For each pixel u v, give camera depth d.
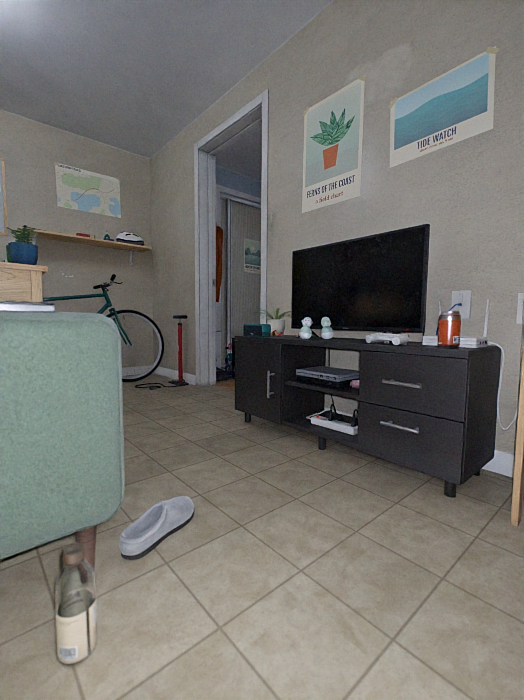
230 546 0.880
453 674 0.564
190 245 3.038
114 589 0.736
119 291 3.471
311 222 1.981
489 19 1.285
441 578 0.776
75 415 0.672
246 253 4.118
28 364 0.616
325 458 1.450
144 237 3.602
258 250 4.239
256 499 1.112
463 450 1.070
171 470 1.321
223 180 3.792
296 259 1.839
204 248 2.953
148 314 3.688
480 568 0.809
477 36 1.316
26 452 0.622
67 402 0.661
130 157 3.453
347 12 1.738
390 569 0.803
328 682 0.550
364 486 1.207
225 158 3.565
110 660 0.583
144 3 1.827
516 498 0.971
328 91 1.848
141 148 3.373
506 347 1.294
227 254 3.936
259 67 2.251
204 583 0.755
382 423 1.214
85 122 2.936
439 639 0.626
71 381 0.664
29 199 2.926
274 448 1.559
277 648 0.607
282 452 1.513
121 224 3.439
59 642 0.569
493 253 1.311
